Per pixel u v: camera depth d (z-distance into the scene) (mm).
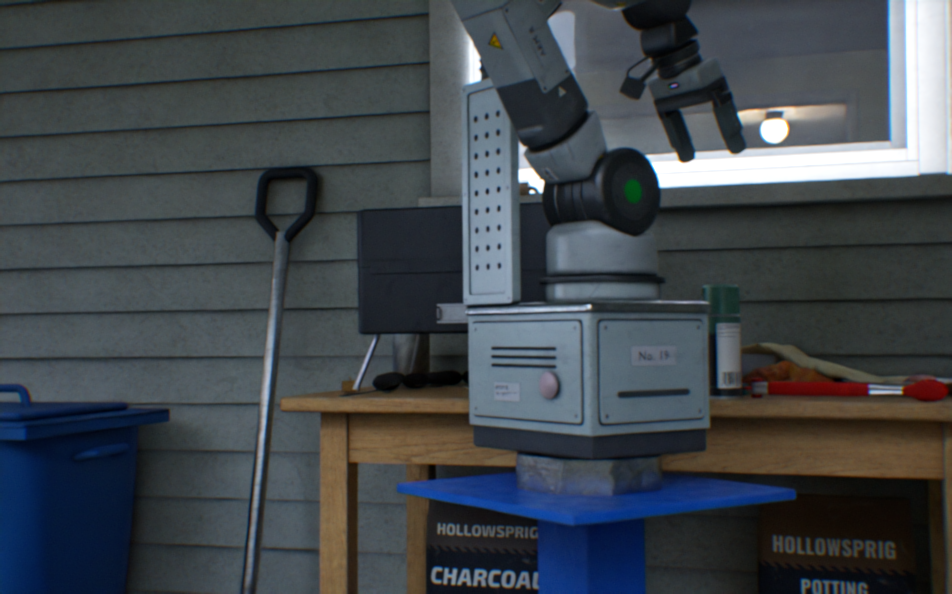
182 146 2728
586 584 1534
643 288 1532
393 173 2579
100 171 2782
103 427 2420
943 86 2297
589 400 1450
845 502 2081
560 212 1580
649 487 1540
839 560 2041
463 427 1950
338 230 2611
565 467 1520
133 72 2767
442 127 2518
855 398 1820
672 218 2400
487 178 1622
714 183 2414
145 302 2737
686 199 2342
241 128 2691
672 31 1644
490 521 2225
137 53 2771
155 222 2746
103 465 2458
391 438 1986
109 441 2474
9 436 2217
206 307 2691
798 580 2054
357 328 2589
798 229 2326
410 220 2065
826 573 2043
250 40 2690
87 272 2793
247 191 2677
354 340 2587
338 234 2609
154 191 2746
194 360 2705
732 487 1587
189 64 2727
